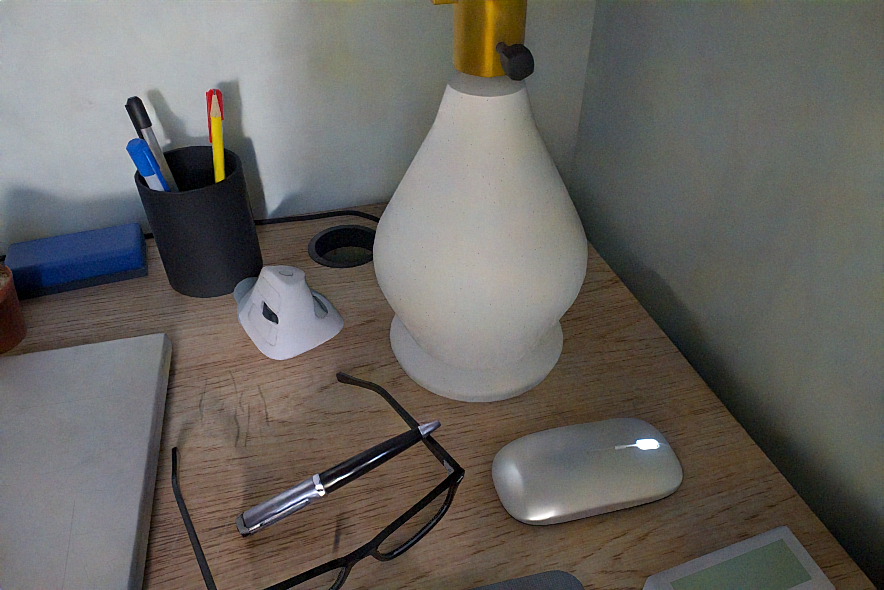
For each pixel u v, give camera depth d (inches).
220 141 18.12
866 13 13.42
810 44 14.91
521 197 14.26
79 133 21.66
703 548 13.90
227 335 19.34
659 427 16.52
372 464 14.13
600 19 23.71
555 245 14.89
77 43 20.04
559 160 27.67
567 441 14.94
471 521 14.43
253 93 22.43
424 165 14.75
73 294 20.93
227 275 20.53
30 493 14.13
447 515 14.55
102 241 21.25
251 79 22.12
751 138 17.26
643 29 21.20
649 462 14.64
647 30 20.99
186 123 22.42
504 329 15.11
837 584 13.27
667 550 13.87
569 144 27.31
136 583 12.87
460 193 14.19
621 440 15.03
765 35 16.17
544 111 26.02
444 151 14.28
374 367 18.26
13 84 20.24
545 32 24.00
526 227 14.41
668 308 22.62
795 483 17.92
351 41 22.27
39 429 15.54
